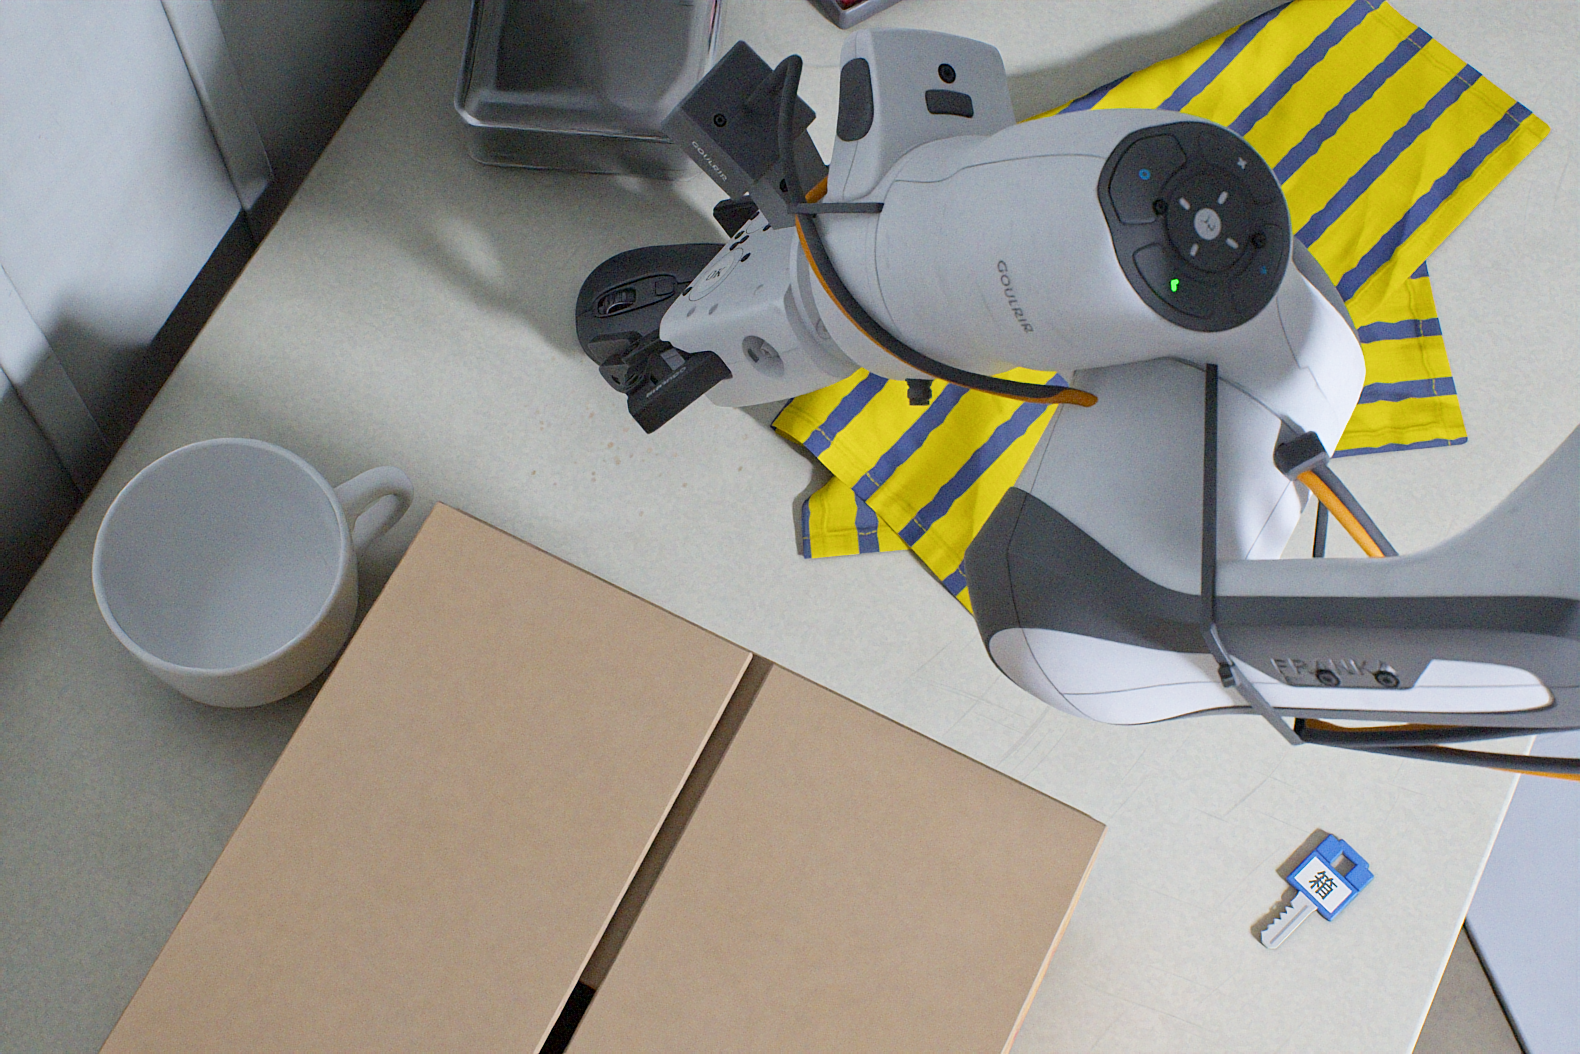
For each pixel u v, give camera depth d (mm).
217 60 1037
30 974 970
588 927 836
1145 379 830
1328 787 999
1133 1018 960
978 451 1042
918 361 858
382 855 847
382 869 845
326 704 871
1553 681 706
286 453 986
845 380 1057
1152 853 988
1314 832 991
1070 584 799
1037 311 793
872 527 1047
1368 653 737
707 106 903
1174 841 990
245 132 1089
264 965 831
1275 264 780
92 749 1009
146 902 982
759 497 1056
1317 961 969
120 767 1006
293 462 986
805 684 873
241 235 1139
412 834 850
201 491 1016
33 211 958
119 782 1003
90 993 966
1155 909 978
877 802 854
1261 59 1143
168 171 1047
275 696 986
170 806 999
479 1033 821
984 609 832
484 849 848
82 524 1053
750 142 906
